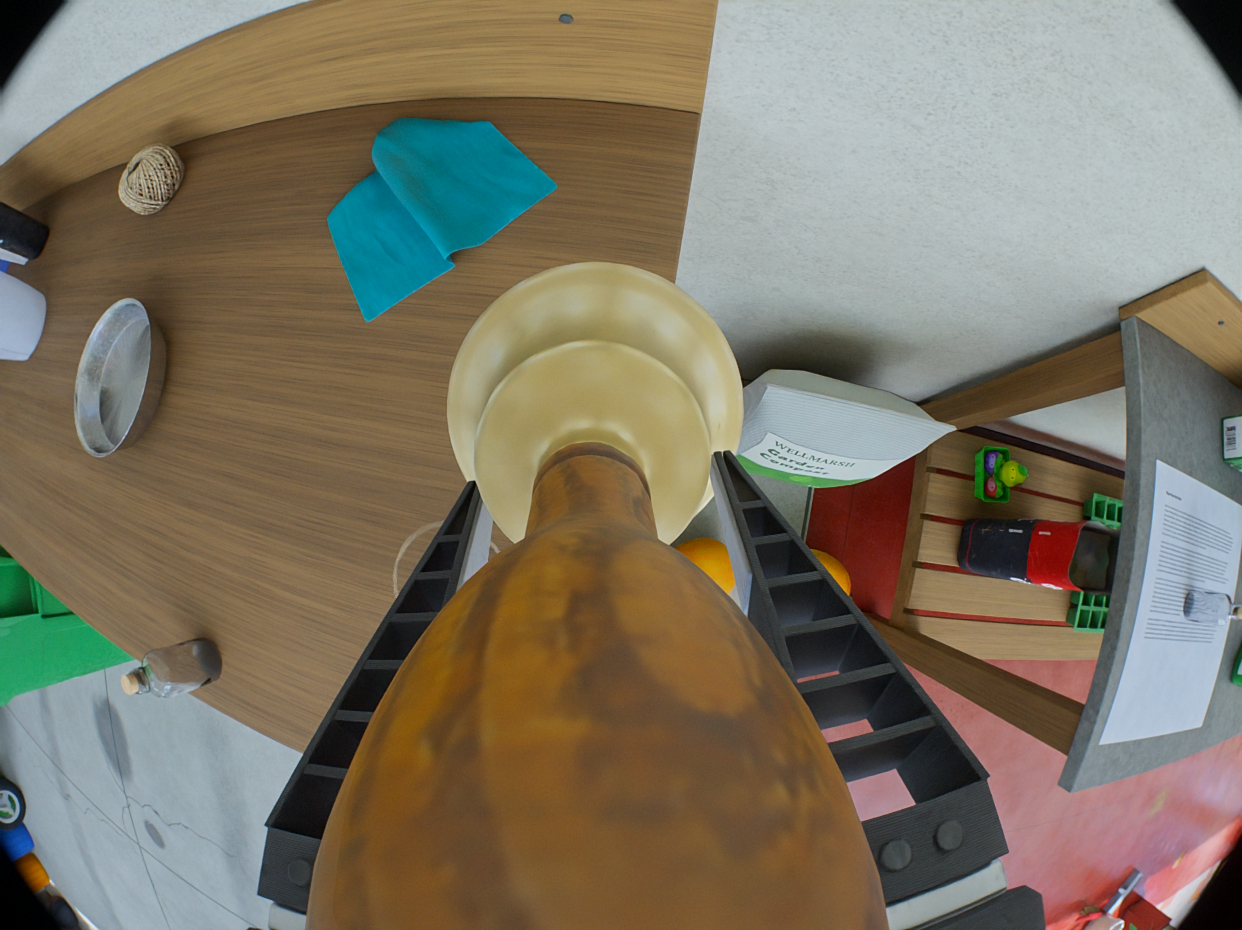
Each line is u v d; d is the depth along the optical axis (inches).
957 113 10.94
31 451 14.18
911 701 2.56
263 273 13.94
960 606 36.52
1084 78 7.01
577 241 13.54
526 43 11.50
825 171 16.18
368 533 13.18
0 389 14.73
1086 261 14.66
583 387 3.43
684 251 25.30
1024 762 42.78
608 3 9.73
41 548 13.79
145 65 9.73
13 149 10.26
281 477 13.40
